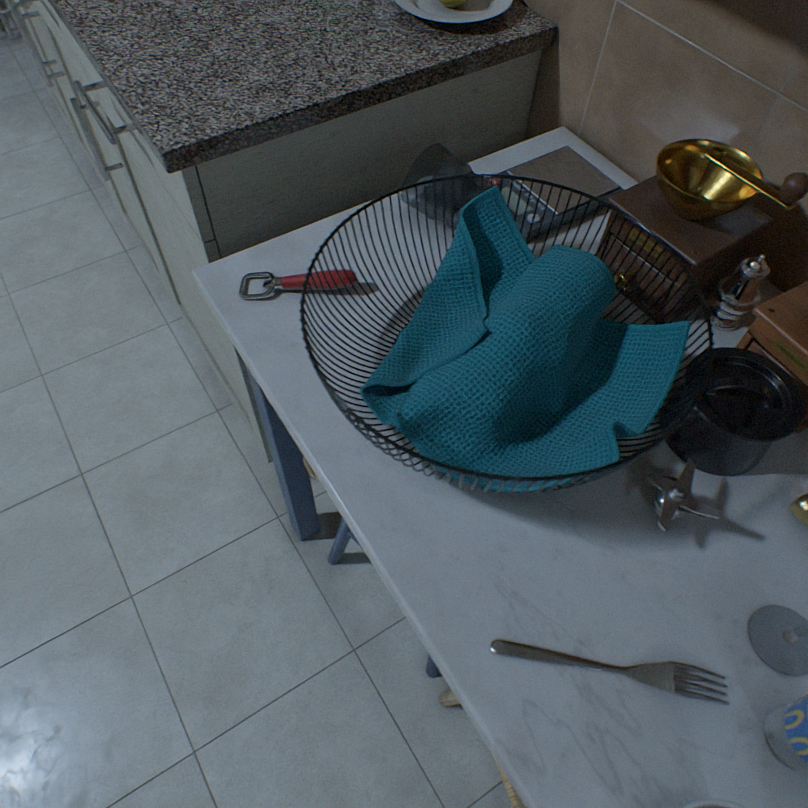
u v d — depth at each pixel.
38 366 1.641
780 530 0.605
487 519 0.606
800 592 0.572
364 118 0.862
